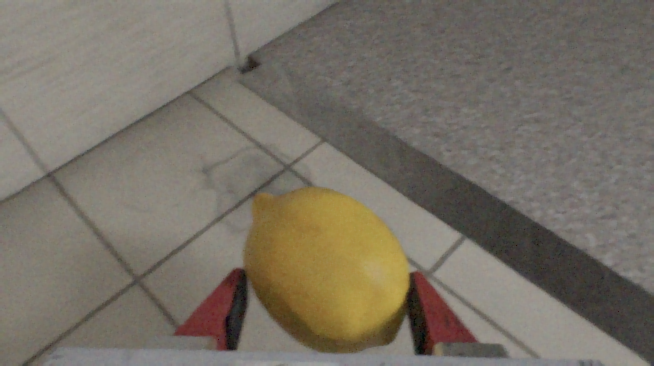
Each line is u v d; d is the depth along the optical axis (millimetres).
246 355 119
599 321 234
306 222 160
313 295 155
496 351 136
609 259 256
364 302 156
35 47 268
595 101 332
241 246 272
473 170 299
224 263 266
